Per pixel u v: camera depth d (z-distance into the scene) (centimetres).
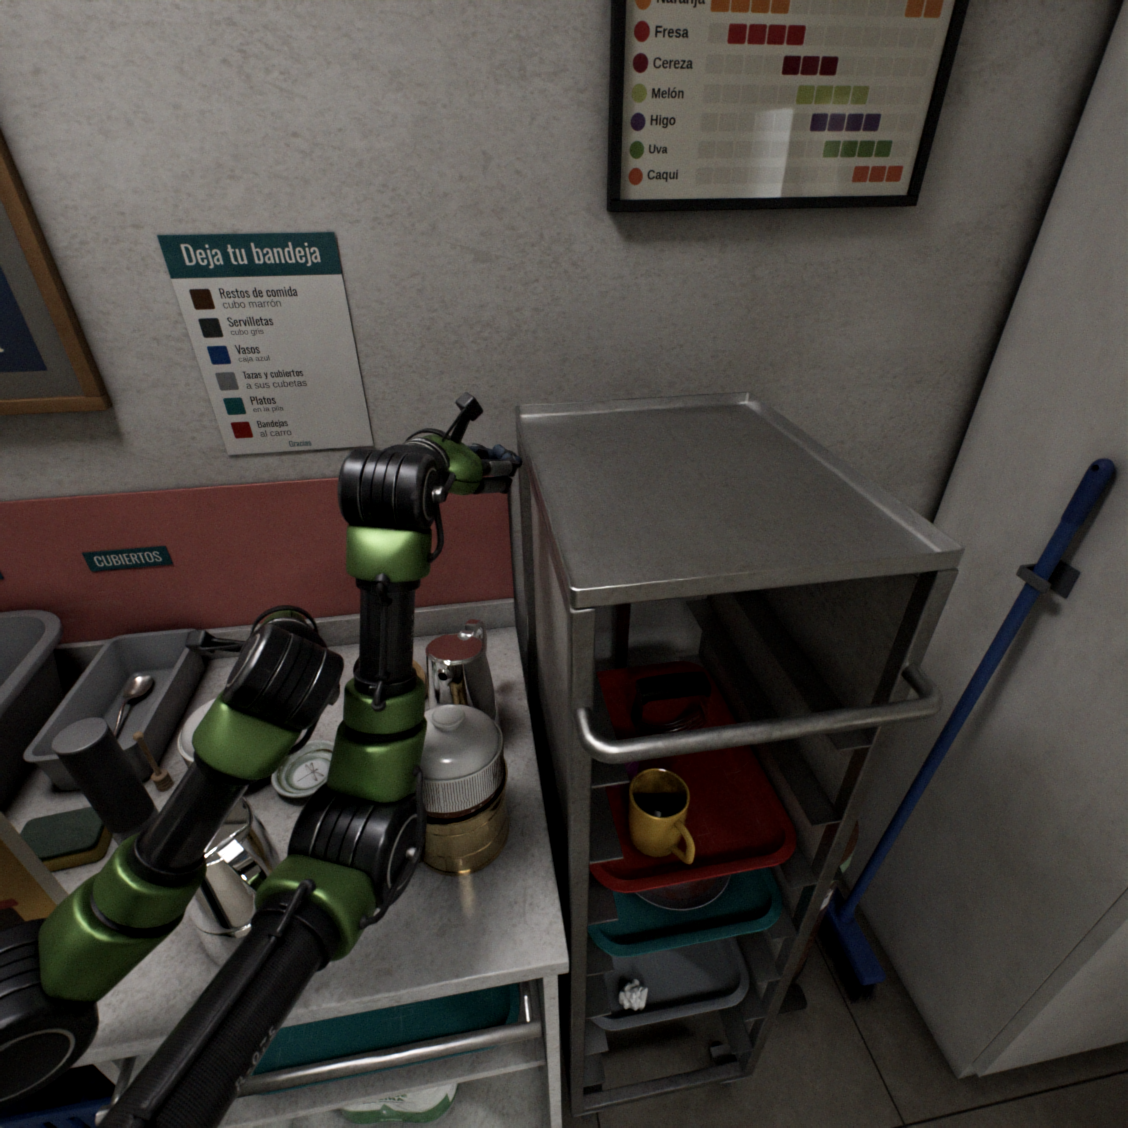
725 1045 124.3
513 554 109.6
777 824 88.5
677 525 62.1
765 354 97.7
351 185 76.6
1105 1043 125.4
